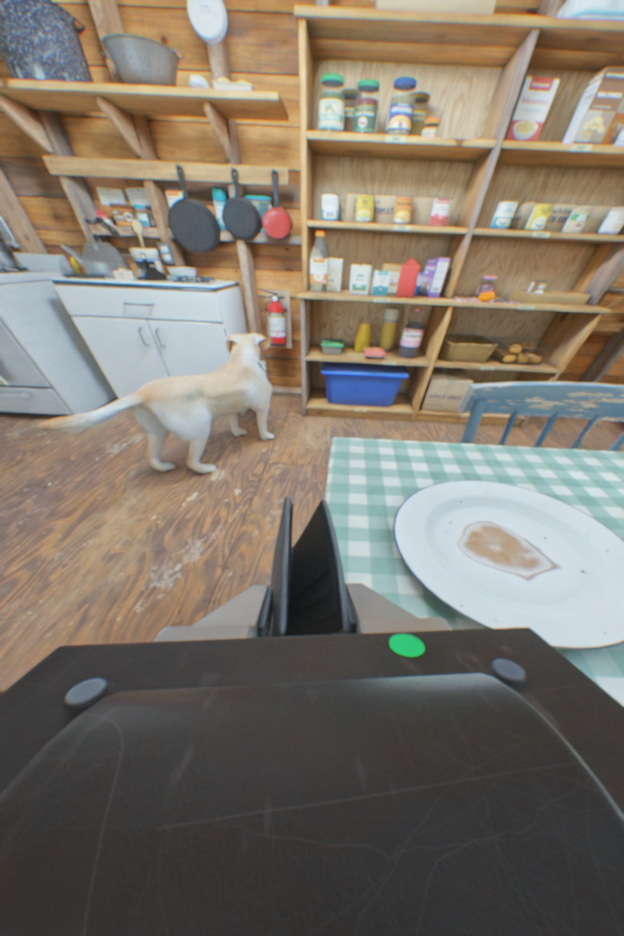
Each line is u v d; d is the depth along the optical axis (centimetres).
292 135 143.4
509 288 176.5
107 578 104.0
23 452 163.7
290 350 226.0
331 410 210.3
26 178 159.0
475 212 133.3
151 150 145.8
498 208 135.2
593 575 32.6
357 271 150.2
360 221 139.0
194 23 112.4
